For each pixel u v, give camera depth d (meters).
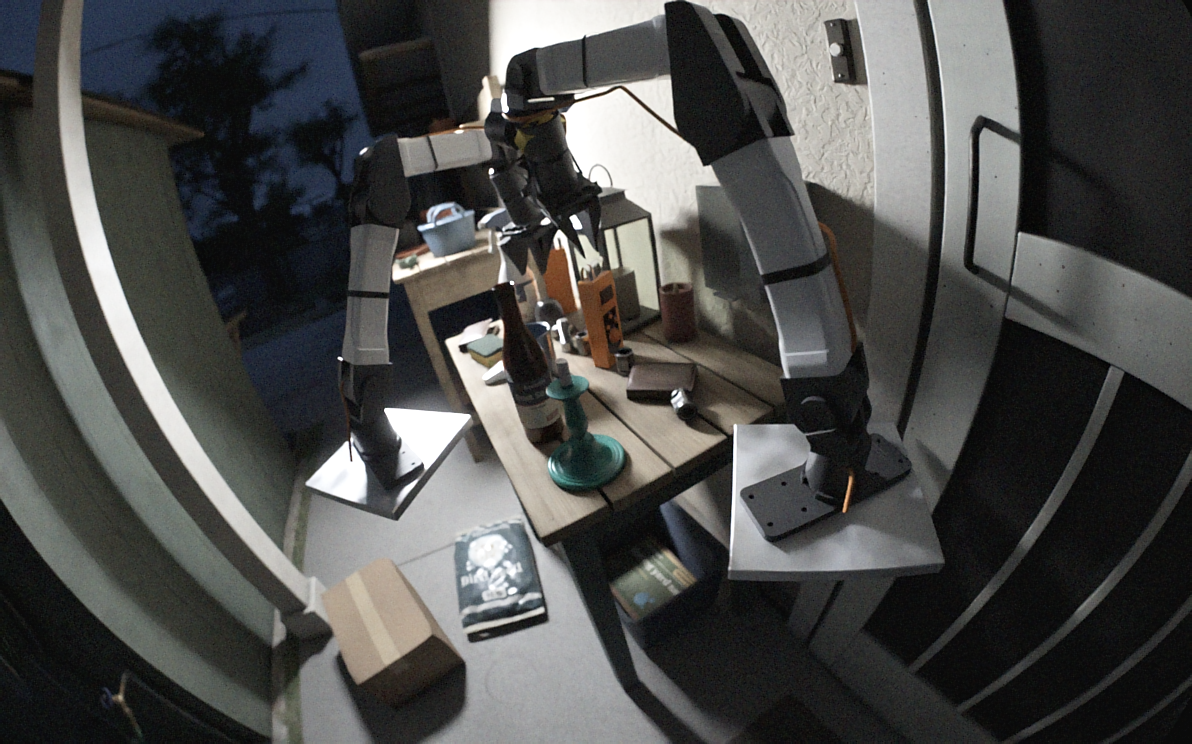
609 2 0.629
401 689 0.776
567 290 0.974
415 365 2.766
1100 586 0.149
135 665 0.370
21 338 0.304
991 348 0.291
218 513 0.747
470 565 1.132
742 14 0.418
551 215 0.507
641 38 0.281
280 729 0.658
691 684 0.775
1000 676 0.272
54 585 0.242
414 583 1.178
